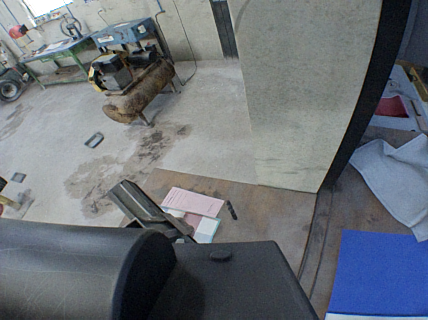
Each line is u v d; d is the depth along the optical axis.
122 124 2.440
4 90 3.743
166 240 0.056
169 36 2.879
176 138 2.121
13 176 2.208
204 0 2.244
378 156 0.544
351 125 0.340
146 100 2.118
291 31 0.210
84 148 2.298
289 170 0.476
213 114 2.256
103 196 1.818
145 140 2.185
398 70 1.050
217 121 2.175
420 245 0.376
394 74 1.030
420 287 0.311
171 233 0.132
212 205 0.565
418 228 0.405
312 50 0.222
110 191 0.164
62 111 2.999
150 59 2.051
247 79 0.292
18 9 2.758
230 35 2.480
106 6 2.565
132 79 1.996
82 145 2.340
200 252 0.069
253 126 0.380
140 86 2.057
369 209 0.472
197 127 2.169
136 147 2.143
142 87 2.067
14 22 3.074
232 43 2.581
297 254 0.443
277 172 0.500
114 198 0.162
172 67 2.383
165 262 0.052
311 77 0.256
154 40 3.004
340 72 0.235
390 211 0.453
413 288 0.315
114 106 1.907
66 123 2.737
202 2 2.275
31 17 2.920
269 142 0.407
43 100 3.489
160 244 0.051
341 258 0.409
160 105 2.540
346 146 0.390
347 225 0.460
